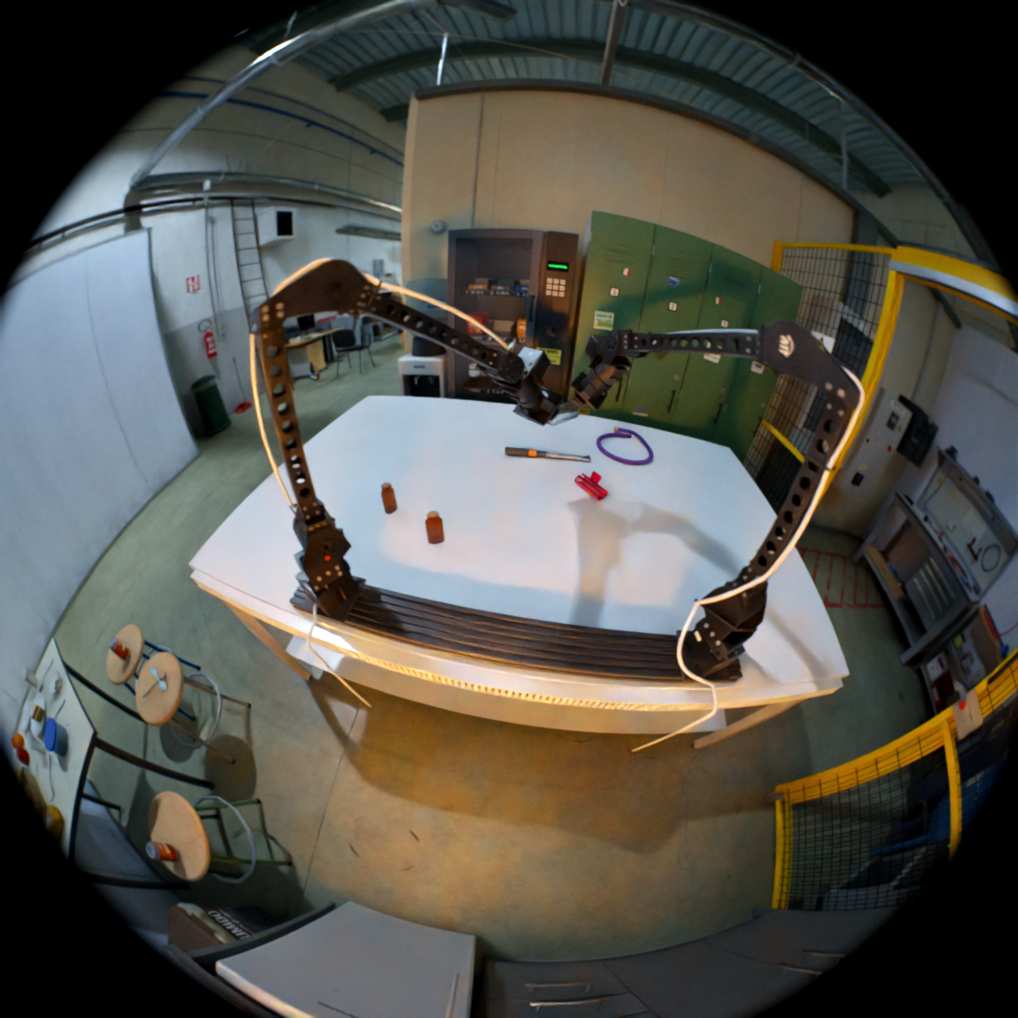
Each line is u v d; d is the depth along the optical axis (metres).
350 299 0.299
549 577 0.693
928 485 1.177
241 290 2.693
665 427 1.610
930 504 1.150
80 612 0.860
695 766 0.973
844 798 0.565
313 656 1.072
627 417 1.619
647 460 1.094
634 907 0.513
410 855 0.698
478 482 0.941
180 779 0.484
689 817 0.795
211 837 0.449
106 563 1.301
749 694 0.472
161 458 2.053
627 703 0.487
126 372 1.279
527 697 0.525
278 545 0.696
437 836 0.777
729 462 1.210
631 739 1.105
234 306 2.926
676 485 1.014
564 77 1.813
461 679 0.512
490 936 0.446
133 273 0.806
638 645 0.542
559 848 0.760
